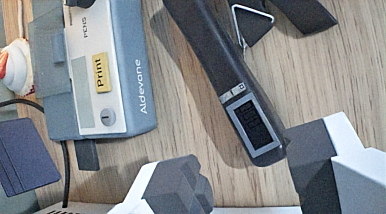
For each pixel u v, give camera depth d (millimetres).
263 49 209
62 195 361
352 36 178
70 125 263
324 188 54
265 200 224
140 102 239
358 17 174
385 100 172
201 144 246
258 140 189
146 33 259
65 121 266
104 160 309
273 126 186
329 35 185
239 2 199
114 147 298
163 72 256
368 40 173
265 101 191
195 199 72
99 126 239
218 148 239
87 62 237
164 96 258
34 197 416
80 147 294
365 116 180
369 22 171
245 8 198
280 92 207
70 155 339
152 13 253
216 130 237
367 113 179
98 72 225
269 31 205
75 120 259
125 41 228
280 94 208
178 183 64
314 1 174
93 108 240
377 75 173
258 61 213
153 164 76
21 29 355
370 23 171
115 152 299
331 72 188
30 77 294
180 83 249
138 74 240
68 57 270
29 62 291
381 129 176
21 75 289
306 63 195
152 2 252
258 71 214
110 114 225
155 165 75
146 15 257
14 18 370
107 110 226
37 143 357
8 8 377
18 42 296
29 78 295
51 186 371
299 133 61
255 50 212
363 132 182
